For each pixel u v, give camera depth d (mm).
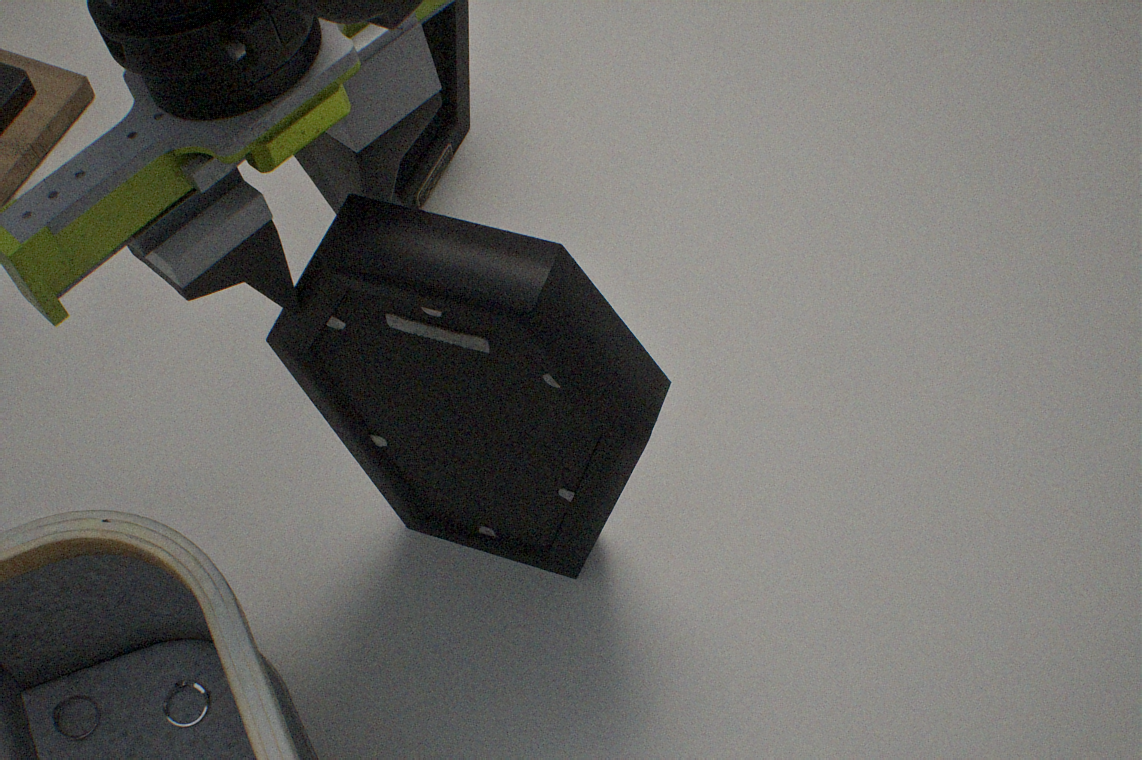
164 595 596
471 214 747
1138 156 736
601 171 754
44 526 549
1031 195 728
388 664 634
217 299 735
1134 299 694
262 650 642
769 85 775
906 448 665
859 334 696
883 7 797
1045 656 613
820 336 697
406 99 479
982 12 791
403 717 622
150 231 449
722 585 640
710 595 638
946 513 648
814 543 646
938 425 669
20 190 782
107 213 435
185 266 453
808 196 737
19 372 723
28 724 601
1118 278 701
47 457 698
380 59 461
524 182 755
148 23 402
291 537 667
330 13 350
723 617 633
